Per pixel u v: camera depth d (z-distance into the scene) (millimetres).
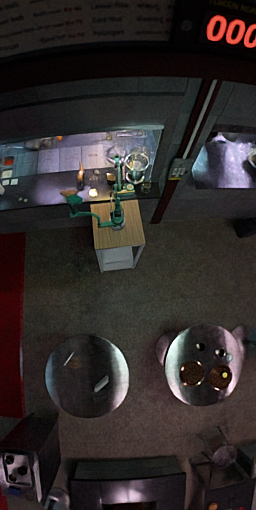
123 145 2413
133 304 2781
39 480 1451
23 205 2105
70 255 3013
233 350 1644
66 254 3021
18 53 871
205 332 1706
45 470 1620
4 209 2109
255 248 2866
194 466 1983
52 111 1253
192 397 1569
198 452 2185
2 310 2857
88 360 1711
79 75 1008
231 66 899
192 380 1607
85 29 786
